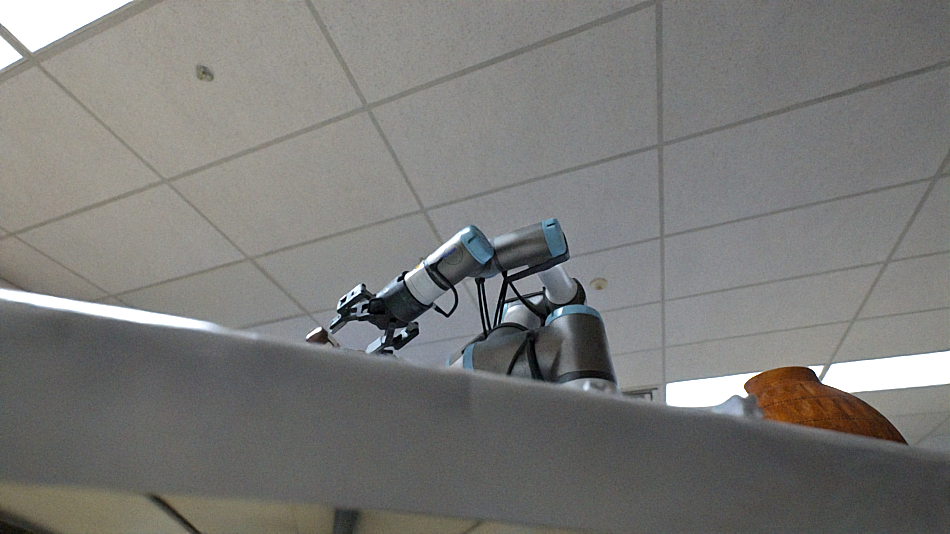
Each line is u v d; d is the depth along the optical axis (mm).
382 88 1716
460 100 1743
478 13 1500
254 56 1640
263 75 1693
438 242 2369
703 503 263
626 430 286
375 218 2250
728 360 3214
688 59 1593
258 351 253
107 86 1757
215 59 1654
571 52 1587
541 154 1922
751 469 293
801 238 2254
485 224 2255
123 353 231
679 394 3674
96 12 1554
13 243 2496
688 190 2043
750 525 263
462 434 252
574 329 569
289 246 2432
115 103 1811
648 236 2279
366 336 3130
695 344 3063
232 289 2763
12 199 2241
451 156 1947
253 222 2301
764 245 2300
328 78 1693
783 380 851
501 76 1664
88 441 200
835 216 2135
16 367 214
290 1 1494
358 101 1762
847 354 3089
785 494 288
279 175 2059
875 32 1513
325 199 2163
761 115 1748
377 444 235
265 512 446
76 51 1658
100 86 1758
